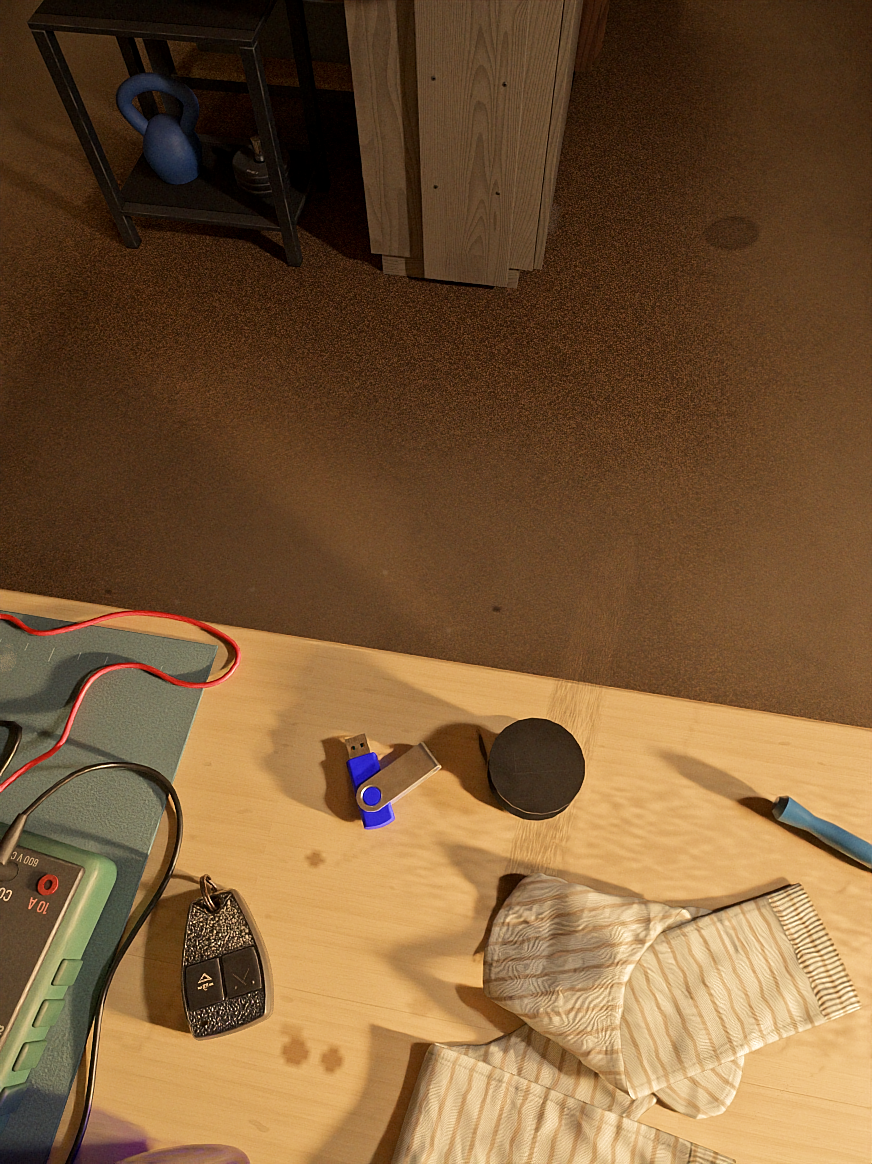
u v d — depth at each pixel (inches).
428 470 57.41
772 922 15.45
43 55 54.88
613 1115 13.95
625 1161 13.67
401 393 60.93
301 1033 14.80
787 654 50.08
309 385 61.48
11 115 79.18
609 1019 14.20
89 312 65.72
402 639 51.04
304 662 18.38
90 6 53.64
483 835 16.46
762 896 15.72
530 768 16.15
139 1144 14.03
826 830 15.87
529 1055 14.48
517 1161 13.67
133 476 57.61
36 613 19.11
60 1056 14.62
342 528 55.15
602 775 17.01
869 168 72.87
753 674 49.48
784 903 15.61
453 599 52.35
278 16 65.27
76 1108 14.30
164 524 55.57
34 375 62.48
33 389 61.79
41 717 17.76
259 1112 14.22
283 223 64.01
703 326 63.74
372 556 54.03
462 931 15.59
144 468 57.94
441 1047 14.43
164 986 15.22
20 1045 13.81
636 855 16.21
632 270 66.97
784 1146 13.85
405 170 57.79
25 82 81.90
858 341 62.67
